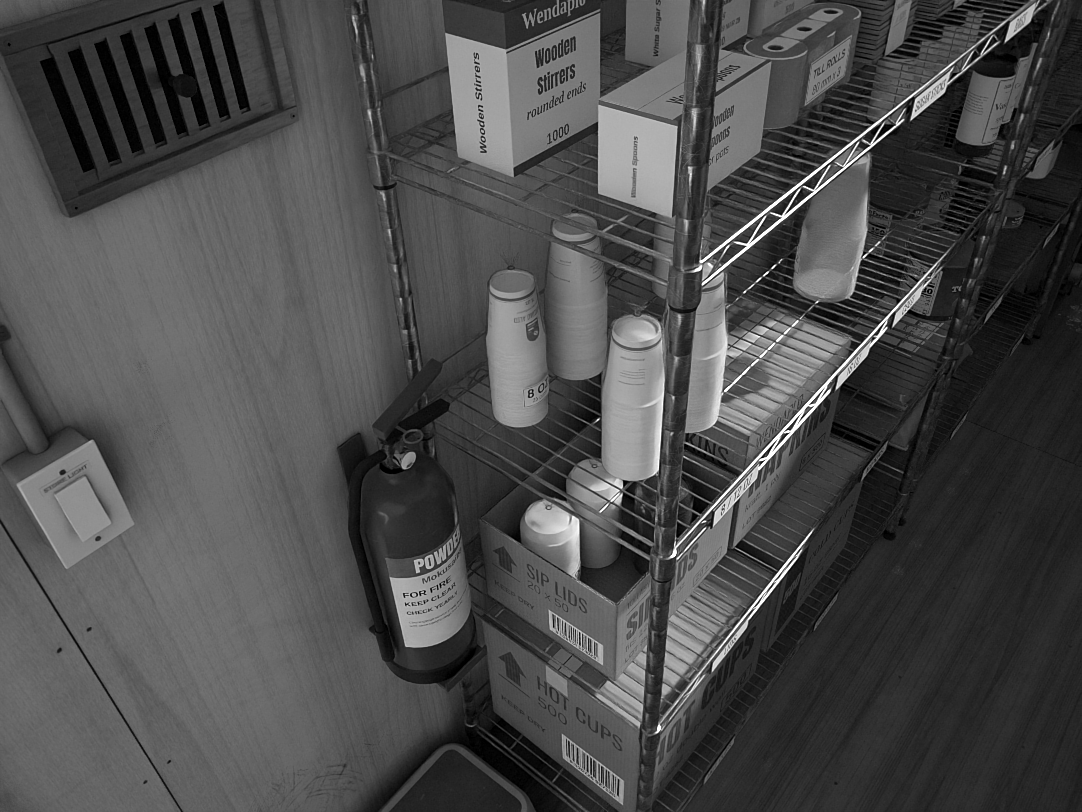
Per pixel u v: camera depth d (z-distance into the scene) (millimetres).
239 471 1114
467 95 953
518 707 1748
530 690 1666
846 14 1089
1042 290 2850
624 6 1339
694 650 1574
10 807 1047
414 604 1264
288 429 1151
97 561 1004
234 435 1085
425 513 1175
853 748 1941
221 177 932
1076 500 2452
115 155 832
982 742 1940
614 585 1543
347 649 1449
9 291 812
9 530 906
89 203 821
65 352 876
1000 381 2839
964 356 2590
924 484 2518
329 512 1278
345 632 1426
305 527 1252
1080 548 2327
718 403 1239
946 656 2102
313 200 1036
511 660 1654
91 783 1131
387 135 1030
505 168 973
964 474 2541
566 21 935
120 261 883
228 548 1153
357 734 1576
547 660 1569
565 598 1368
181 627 1144
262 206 985
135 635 1090
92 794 1140
